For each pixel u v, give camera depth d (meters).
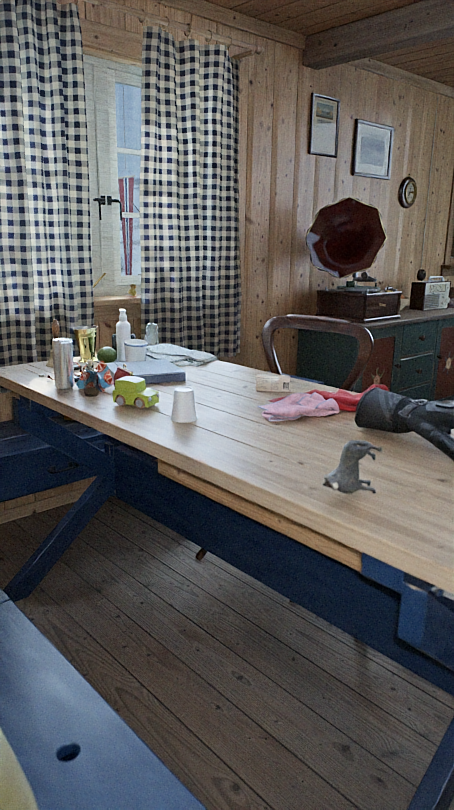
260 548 1.630
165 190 2.627
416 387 3.775
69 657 1.744
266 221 3.231
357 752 1.432
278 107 3.121
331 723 1.517
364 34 2.871
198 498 1.805
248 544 1.665
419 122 3.969
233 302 3.002
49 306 2.381
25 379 1.872
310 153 3.324
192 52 2.554
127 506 2.731
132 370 1.882
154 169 2.549
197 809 0.794
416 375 3.744
